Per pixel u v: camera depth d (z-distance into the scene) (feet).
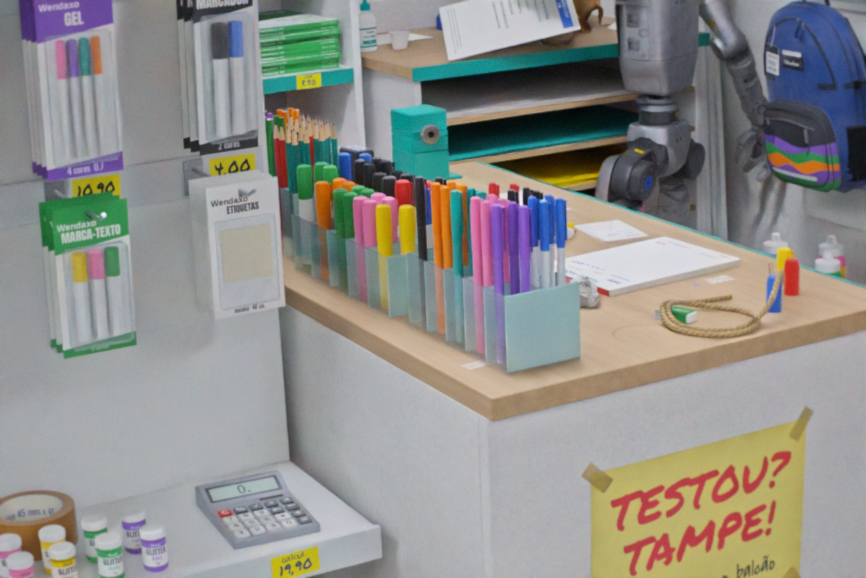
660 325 6.120
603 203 7.991
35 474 6.465
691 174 12.569
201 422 6.754
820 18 11.476
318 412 6.801
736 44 12.314
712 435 5.997
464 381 5.639
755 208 13.636
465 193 5.954
